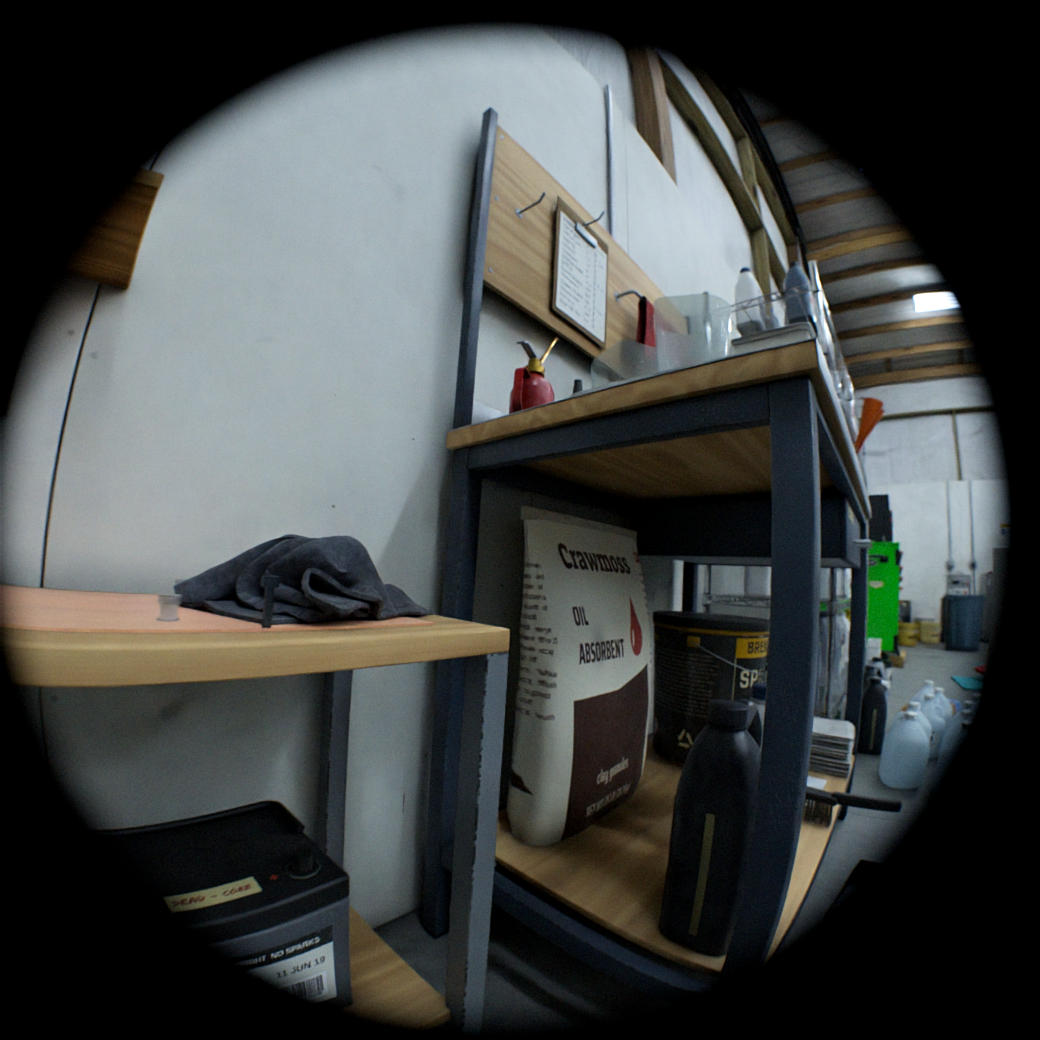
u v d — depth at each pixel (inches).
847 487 29.97
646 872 24.64
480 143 33.60
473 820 15.47
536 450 25.51
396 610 17.63
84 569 17.41
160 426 19.74
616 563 36.35
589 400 22.72
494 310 36.35
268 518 23.48
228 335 21.92
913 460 245.13
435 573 31.49
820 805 29.68
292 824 17.45
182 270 20.11
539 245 38.05
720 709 19.61
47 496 16.34
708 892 18.02
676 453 28.29
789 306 67.98
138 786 18.29
